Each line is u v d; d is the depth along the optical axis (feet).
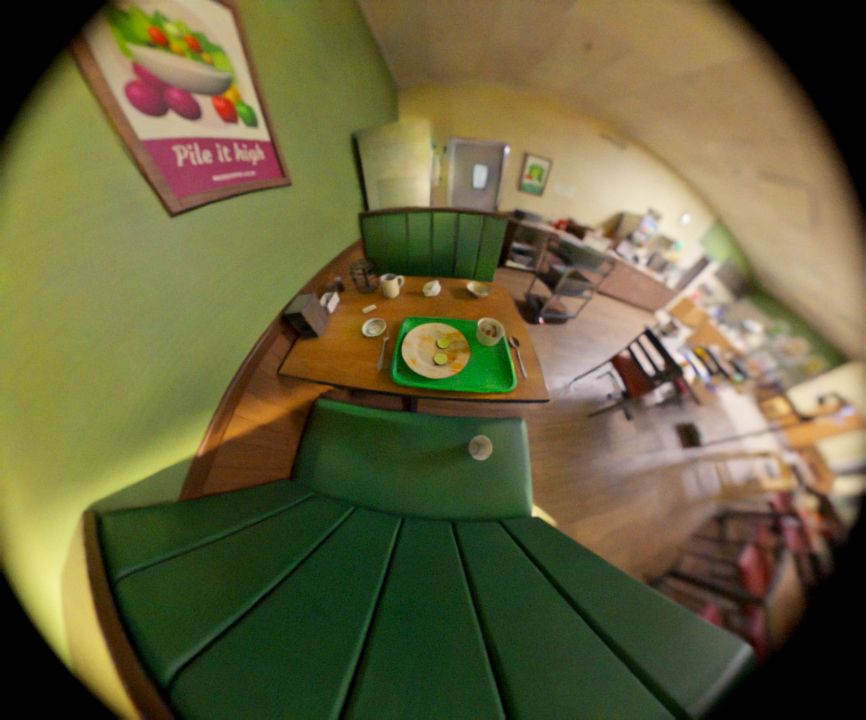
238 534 0.440
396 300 2.329
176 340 0.540
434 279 2.683
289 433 1.822
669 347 1.595
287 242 1.505
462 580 0.534
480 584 0.485
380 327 1.955
